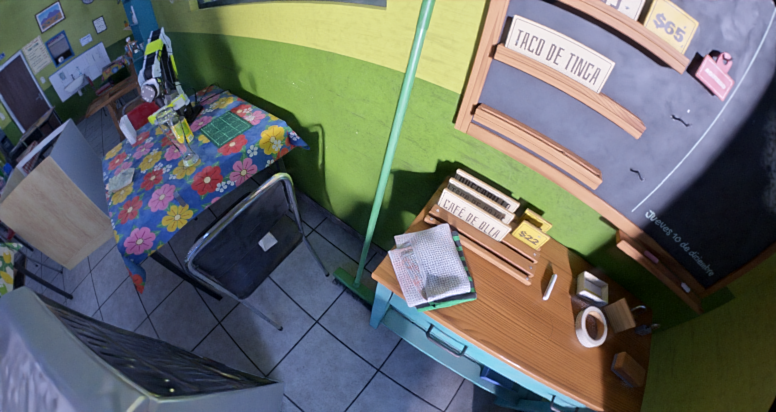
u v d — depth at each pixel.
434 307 0.440
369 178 0.965
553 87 0.346
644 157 0.282
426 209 0.612
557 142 0.405
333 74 0.708
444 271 0.482
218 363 0.840
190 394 0.347
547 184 0.500
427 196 0.817
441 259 0.499
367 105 0.714
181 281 1.159
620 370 0.307
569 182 0.427
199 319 1.044
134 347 0.482
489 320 0.440
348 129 0.846
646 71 0.206
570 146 0.390
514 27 0.302
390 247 1.252
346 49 0.612
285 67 0.822
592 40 0.246
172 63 0.737
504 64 0.381
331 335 1.090
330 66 0.691
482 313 0.450
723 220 0.171
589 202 0.415
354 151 0.910
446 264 0.491
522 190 0.560
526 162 0.475
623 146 0.307
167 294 1.093
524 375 0.406
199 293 1.136
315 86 0.797
